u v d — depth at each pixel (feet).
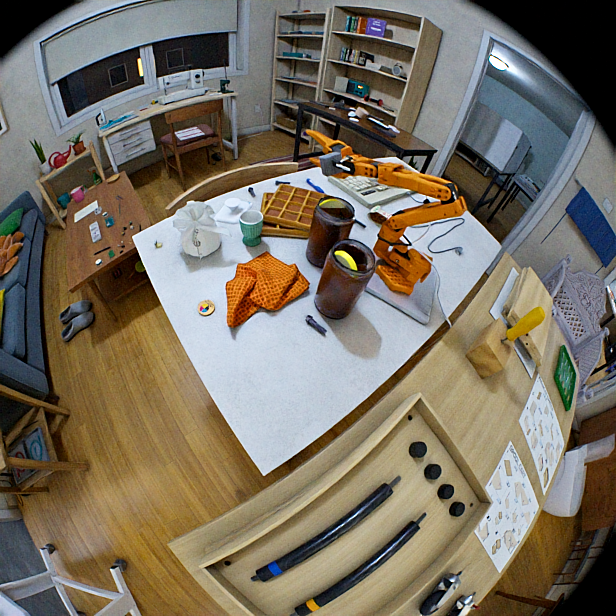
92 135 4.349
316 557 0.820
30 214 3.846
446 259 1.751
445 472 0.980
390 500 0.936
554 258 2.954
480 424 1.177
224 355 1.313
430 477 0.933
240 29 3.345
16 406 2.394
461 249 1.811
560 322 3.020
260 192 1.938
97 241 3.166
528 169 6.995
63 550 2.121
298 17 2.940
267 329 1.387
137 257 4.183
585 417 2.648
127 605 1.637
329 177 2.040
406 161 5.525
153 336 4.021
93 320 4.066
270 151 7.048
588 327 2.172
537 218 2.929
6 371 1.993
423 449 0.985
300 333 1.386
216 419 3.524
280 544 0.849
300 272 1.554
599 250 1.342
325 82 4.631
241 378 1.266
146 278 3.974
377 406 1.229
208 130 4.902
